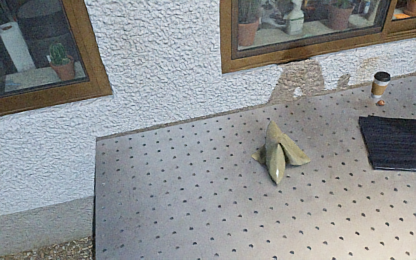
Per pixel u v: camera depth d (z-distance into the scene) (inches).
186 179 43.72
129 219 39.65
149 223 39.08
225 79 53.65
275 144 41.22
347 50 58.21
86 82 48.16
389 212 38.29
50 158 55.23
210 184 42.88
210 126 51.40
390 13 54.00
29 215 62.77
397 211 38.30
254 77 54.96
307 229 37.39
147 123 55.53
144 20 43.80
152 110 54.00
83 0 40.52
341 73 59.59
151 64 48.34
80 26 42.51
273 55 53.58
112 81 48.54
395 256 34.20
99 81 48.43
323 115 51.89
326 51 55.79
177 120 56.86
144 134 50.84
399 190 40.51
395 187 40.89
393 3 52.80
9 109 47.85
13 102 47.20
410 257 33.96
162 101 53.29
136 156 47.41
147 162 46.42
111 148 48.92
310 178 42.77
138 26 44.13
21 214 62.02
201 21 45.95
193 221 38.95
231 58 51.94
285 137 48.19
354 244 35.65
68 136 53.12
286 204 40.38
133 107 52.64
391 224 37.09
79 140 54.21
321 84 60.17
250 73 54.52
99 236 38.15
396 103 53.10
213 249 36.21
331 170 43.58
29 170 55.72
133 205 41.12
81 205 64.65
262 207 39.88
